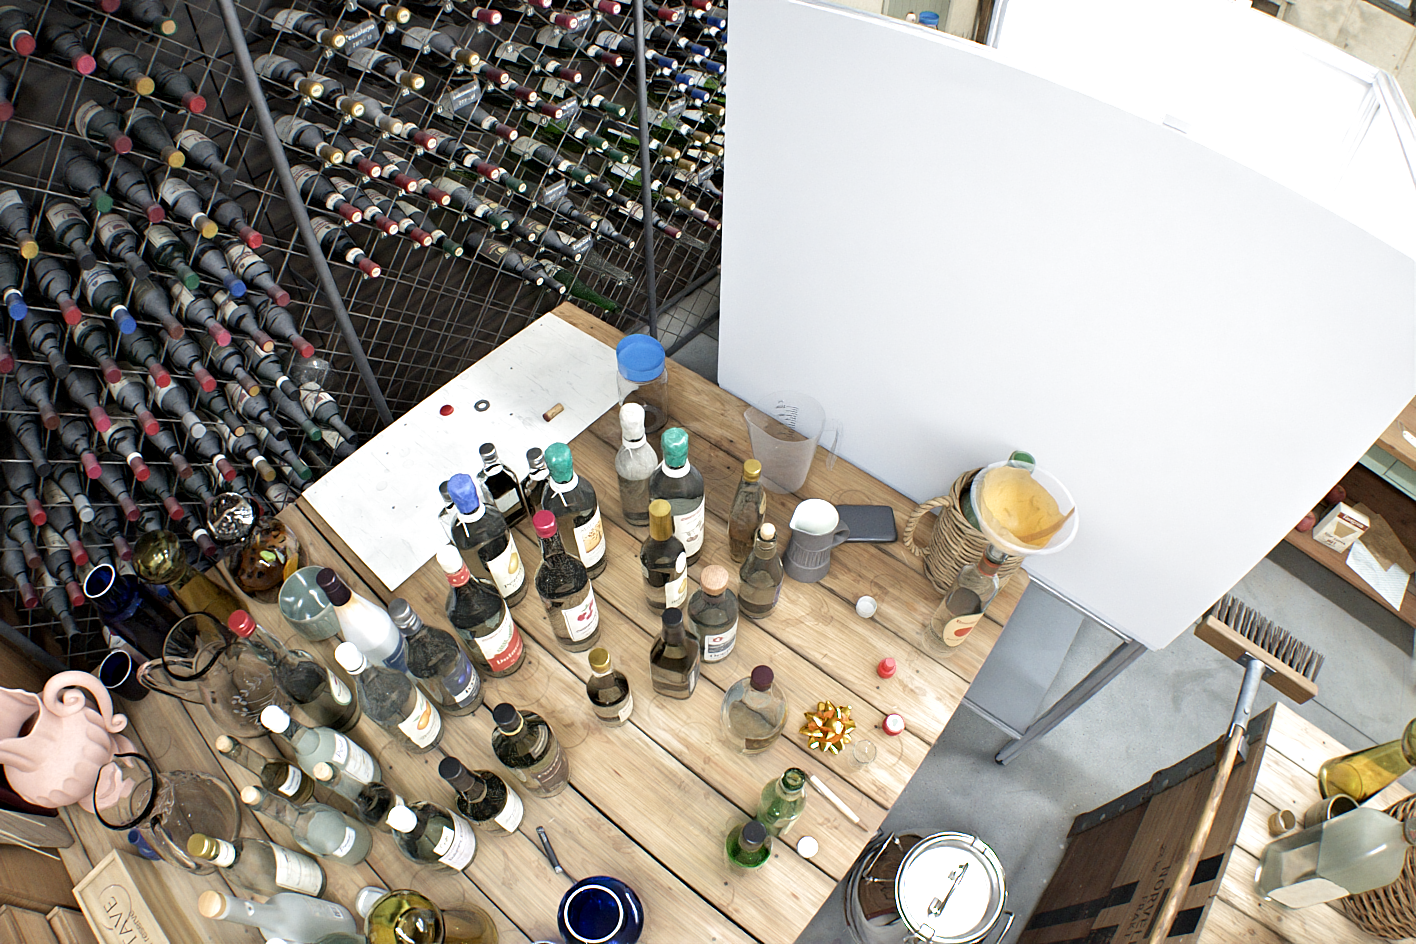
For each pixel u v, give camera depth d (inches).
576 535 43.18
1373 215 38.66
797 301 49.11
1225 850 35.64
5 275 33.94
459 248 61.97
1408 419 61.57
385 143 61.41
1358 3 101.24
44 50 31.14
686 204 86.28
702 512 44.89
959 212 36.36
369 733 40.90
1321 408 28.00
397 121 49.54
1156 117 26.56
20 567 43.17
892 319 44.49
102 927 28.79
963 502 43.01
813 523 47.13
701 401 58.10
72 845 34.37
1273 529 33.64
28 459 42.63
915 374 46.13
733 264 50.90
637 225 89.29
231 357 52.33
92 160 37.20
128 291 45.55
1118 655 49.42
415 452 54.64
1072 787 69.42
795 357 52.97
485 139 70.48
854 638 45.15
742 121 41.84
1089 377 37.11
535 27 58.65
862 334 47.06
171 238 44.27
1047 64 68.01
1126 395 36.06
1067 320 35.93
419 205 68.68
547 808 38.49
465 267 78.40
